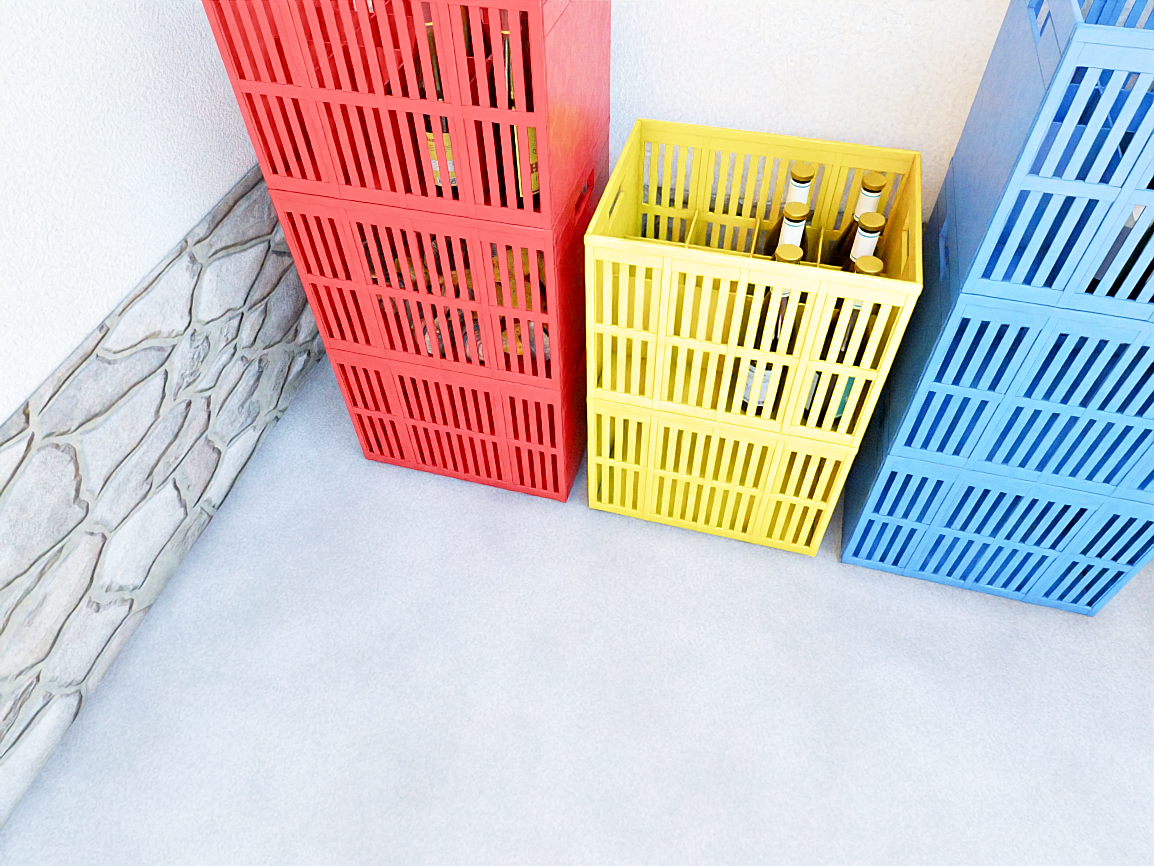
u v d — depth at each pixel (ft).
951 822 3.526
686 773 3.691
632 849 3.487
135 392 3.891
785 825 3.536
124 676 4.057
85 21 3.235
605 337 3.588
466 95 2.872
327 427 5.132
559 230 3.316
